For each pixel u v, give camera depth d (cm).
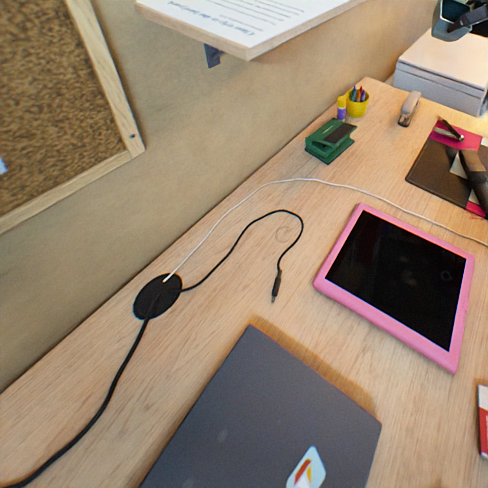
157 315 53.7
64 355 49.8
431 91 121.5
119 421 45.0
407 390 49.0
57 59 38.9
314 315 55.3
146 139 53.1
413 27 160.0
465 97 115.7
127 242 56.7
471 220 73.4
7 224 40.1
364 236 66.0
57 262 48.2
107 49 42.3
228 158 71.9
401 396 48.4
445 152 90.7
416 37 170.1
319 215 70.9
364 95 98.2
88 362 49.3
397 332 53.1
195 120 60.5
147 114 51.9
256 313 54.9
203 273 59.3
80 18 38.9
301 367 48.0
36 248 45.3
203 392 45.4
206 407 44.4
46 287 48.3
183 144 59.9
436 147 92.1
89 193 48.4
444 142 94.2
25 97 37.7
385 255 63.2
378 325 54.1
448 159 88.6
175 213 63.7
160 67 51.2
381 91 113.4
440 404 48.2
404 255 63.5
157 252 63.2
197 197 67.5
